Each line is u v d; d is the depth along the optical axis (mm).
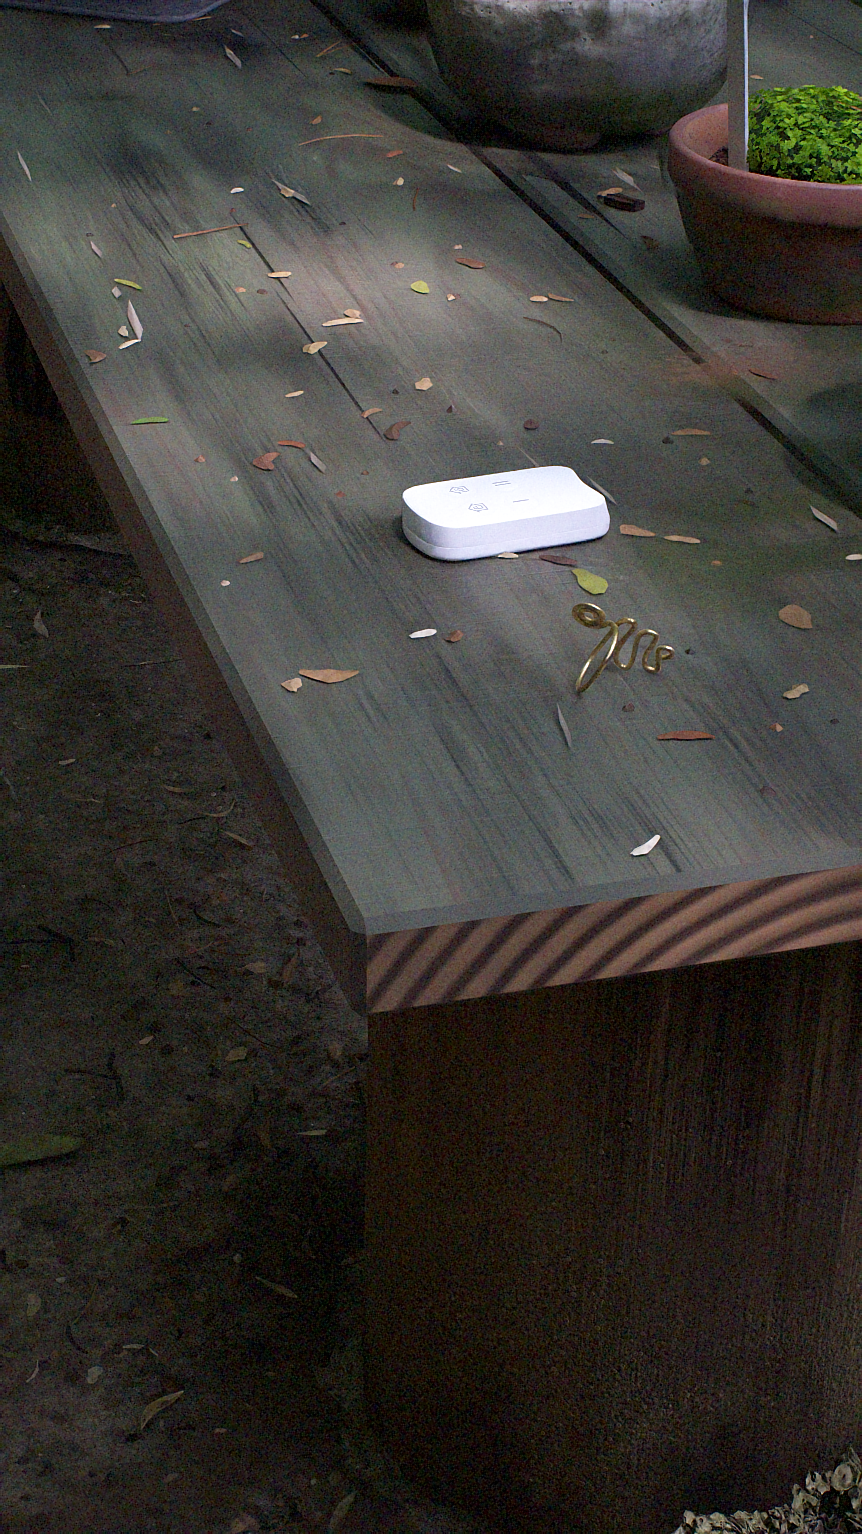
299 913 1563
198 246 1033
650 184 1110
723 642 745
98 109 1196
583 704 712
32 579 1947
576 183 1109
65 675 1817
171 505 819
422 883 632
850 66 1282
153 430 871
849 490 843
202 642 752
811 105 965
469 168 1128
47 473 1986
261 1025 1463
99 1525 1133
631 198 1081
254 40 1306
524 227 1060
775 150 955
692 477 846
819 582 780
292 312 970
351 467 847
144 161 1129
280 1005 1481
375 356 933
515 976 636
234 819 1654
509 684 721
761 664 734
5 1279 1278
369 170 1123
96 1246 1301
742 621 757
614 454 861
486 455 858
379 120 1188
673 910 640
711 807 666
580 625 753
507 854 645
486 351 939
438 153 1144
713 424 884
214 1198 1332
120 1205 1327
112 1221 1316
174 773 1703
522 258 1027
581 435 874
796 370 927
